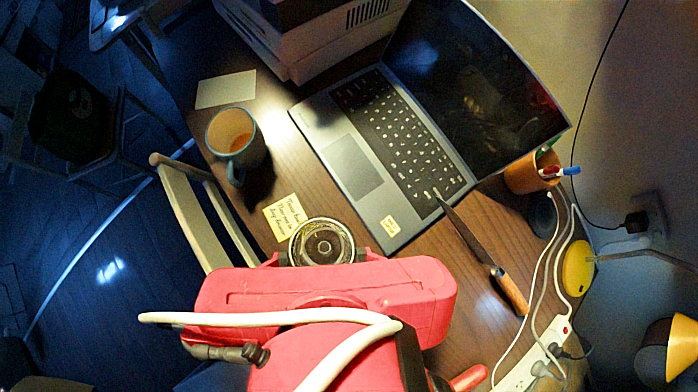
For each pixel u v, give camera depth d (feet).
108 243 3.347
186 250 3.478
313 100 1.446
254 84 1.495
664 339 0.540
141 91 4.090
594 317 1.654
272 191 1.351
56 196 3.393
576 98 1.079
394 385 0.243
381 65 1.537
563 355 0.950
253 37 1.316
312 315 0.360
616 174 1.023
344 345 0.255
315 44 1.235
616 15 0.542
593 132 1.077
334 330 0.326
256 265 1.581
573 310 1.256
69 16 4.931
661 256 0.597
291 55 1.185
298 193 1.357
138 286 3.240
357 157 1.379
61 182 3.483
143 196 3.614
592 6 0.639
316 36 1.181
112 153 2.279
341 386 0.229
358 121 1.426
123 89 2.491
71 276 3.049
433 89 1.313
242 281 0.584
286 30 1.006
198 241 1.120
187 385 1.501
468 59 1.039
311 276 0.618
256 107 1.462
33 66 3.133
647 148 0.725
